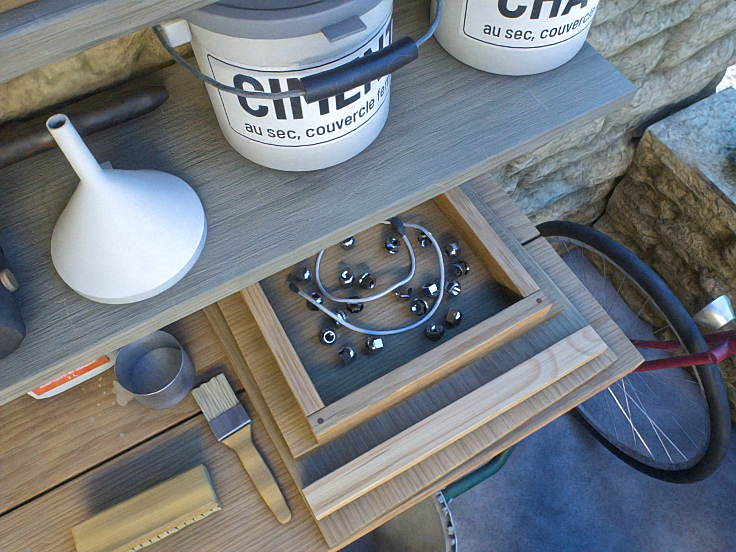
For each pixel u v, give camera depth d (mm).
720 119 1457
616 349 852
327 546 735
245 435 791
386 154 595
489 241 849
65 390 839
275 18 420
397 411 797
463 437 779
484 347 793
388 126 613
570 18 587
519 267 827
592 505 1595
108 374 850
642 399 1732
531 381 786
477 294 859
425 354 769
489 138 603
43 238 556
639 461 1487
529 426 802
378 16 479
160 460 790
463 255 891
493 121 614
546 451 1667
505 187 1358
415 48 445
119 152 604
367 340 806
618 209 1709
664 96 1383
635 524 1569
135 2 293
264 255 541
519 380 787
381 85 551
